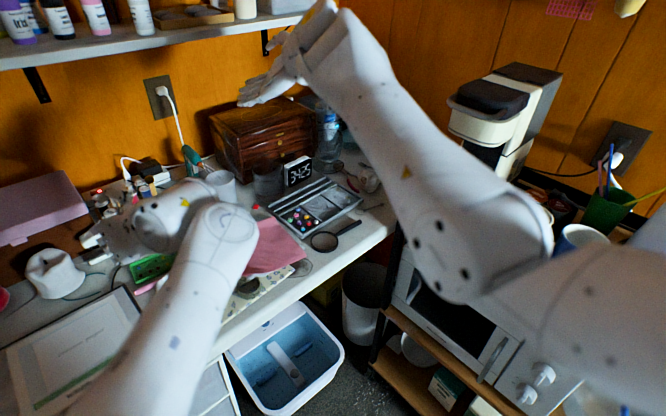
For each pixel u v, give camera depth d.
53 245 0.726
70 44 0.628
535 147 0.916
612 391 0.196
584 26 0.744
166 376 0.291
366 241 0.838
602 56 0.741
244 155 0.936
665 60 0.675
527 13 0.810
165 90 0.922
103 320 0.642
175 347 0.312
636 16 0.683
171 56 0.925
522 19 0.823
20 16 0.598
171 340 0.315
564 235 0.634
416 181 0.320
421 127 0.352
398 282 0.967
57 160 0.860
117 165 0.962
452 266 0.291
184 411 0.298
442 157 0.326
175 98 0.984
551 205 0.783
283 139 0.998
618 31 0.708
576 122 0.824
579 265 0.216
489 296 0.264
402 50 1.099
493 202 0.300
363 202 0.951
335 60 0.420
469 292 0.280
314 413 1.212
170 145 1.040
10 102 0.751
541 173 0.931
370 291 1.483
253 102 0.660
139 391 0.273
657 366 0.169
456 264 0.286
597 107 0.782
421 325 0.967
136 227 0.441
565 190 0.874
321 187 0.990
